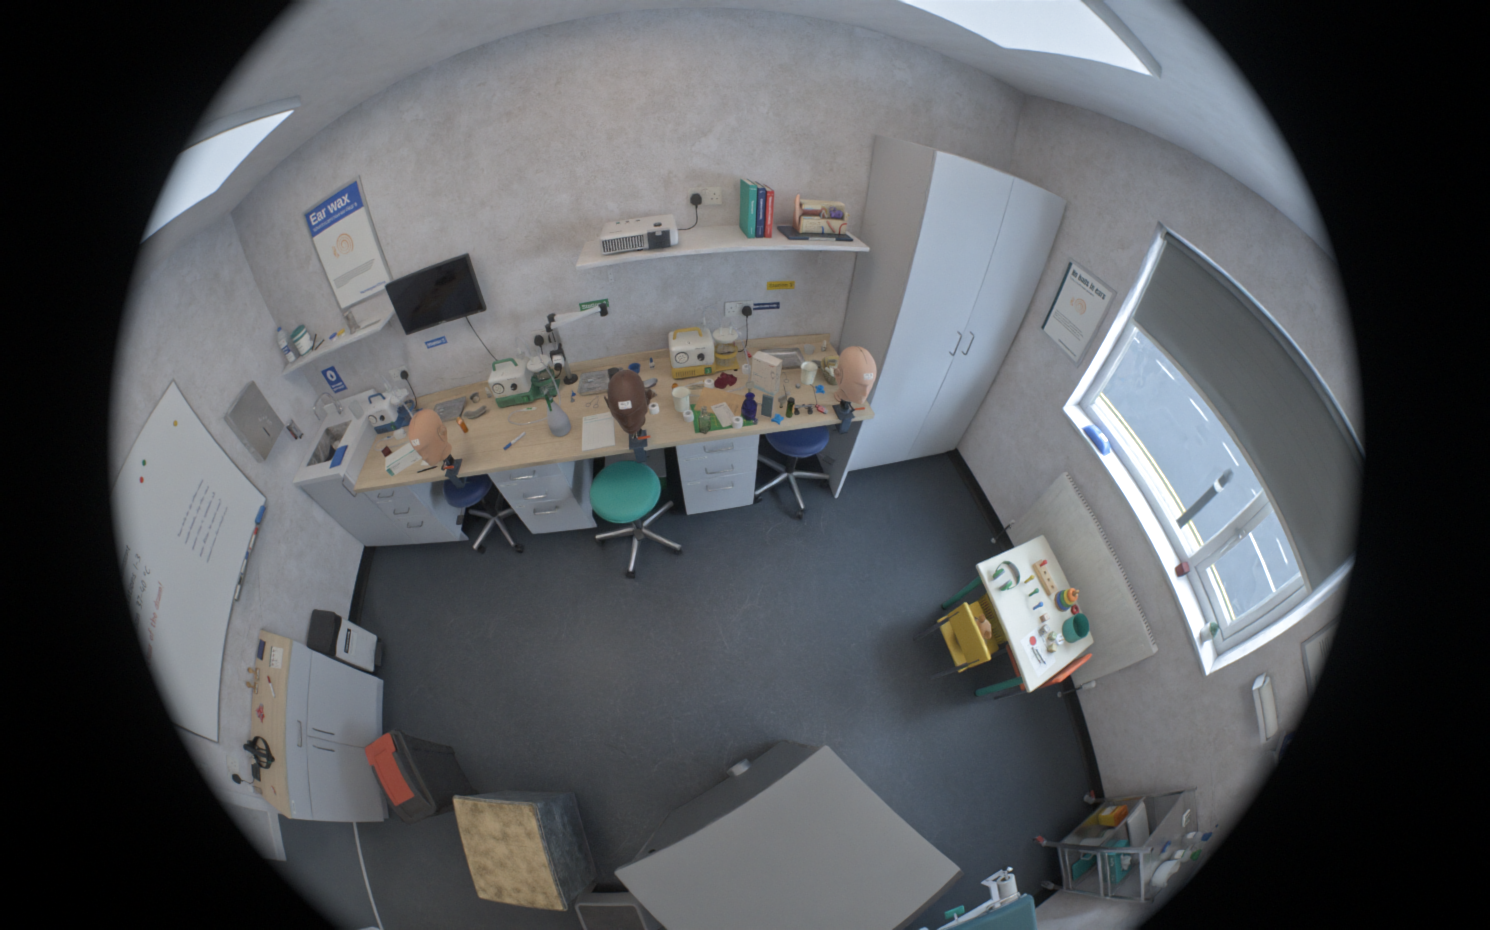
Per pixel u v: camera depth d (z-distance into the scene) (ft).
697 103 3.606
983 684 4.956
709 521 7.307
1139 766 2.077
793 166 4.513
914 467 8.228
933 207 3.770
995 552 6.717
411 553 6.296
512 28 1.971
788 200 4.924
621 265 5.225
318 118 1.329
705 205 4.791
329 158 2.107
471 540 6.701
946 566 6.593
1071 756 3.525
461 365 5.669
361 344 4.561
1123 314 3.475
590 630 5.774
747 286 5.955
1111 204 2.878
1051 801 3.027
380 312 4.341
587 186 4.177
